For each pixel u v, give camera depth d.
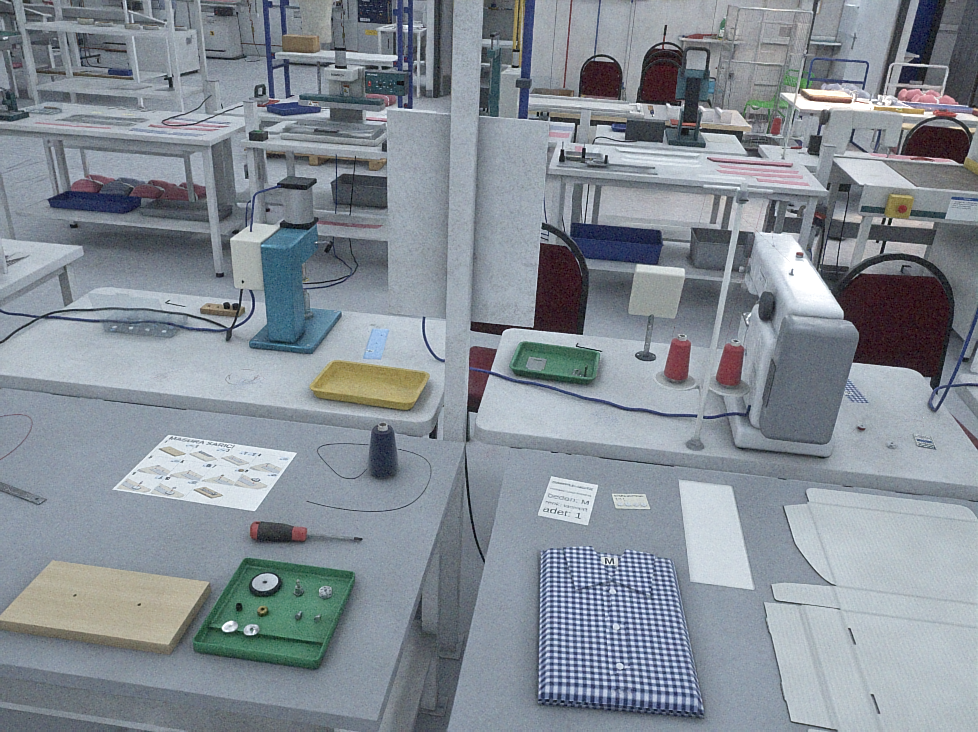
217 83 5.241
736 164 4.469
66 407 1.854
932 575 1.477
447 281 1.773
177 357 2.148
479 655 1.257
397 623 1.309
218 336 2.275
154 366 2.096
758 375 1.815
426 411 1.960
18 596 1.291
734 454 1.856
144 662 1.212
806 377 1.688
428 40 10.774
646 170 4.181
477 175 1.711
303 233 2.191
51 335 2.227
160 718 1.718
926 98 7.839
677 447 1.871
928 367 2.782
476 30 1.537
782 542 1.546
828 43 12.500
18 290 2.394
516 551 1.483
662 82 8.190
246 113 4.613
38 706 1.729
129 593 1.309
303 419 1.955
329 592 1.346
